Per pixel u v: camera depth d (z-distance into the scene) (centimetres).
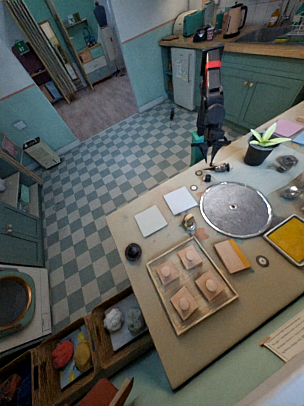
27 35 317.2
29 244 149.9
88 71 437.8
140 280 51.6
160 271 49.2
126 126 283.3
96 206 188.8
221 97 53.1
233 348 38.6
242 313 40.9
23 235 148.4
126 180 202.0
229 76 167.0
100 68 446.6
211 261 48.1
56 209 203.0
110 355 81.2
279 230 48.8
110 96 390.4
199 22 194.1
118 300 100.2
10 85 188.9
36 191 217.5
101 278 138.0
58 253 163.8
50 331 121.3
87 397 39.4
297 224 48.5
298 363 20.7
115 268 140.1
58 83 395.1
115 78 466.3
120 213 69.4
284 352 27.4
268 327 37.6
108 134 282.6
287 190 52.2
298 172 59.7
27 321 105.7
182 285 47.5
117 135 272.8
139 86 262.6
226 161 71.5
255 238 50.4
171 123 252.7
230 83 170.3
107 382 46.1
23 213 165.2
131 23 201.3
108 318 86.0
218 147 59.3
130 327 82.5
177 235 57.3
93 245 159.0
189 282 47.5
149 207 67.4
